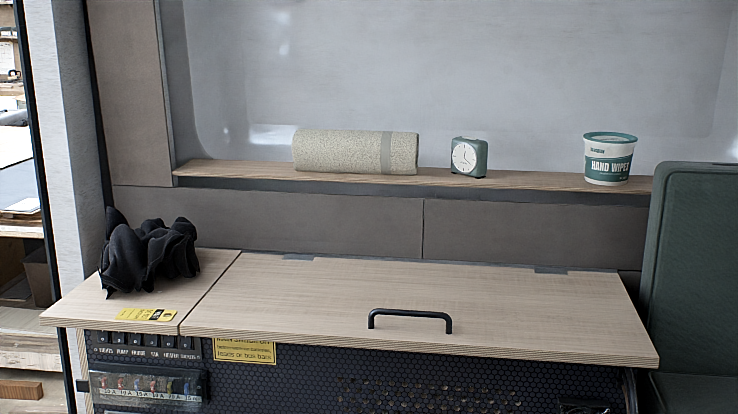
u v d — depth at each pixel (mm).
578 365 1164
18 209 2810
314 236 1443
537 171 1450
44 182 1380
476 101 1532
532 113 1525
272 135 1617
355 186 1537
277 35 1535
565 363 1166
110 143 1431
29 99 1330
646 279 1304
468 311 1192
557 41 1462
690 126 1490
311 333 1115
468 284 1298
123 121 1411
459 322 1153
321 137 1404
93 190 1436
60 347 1485
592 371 1164
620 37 1443
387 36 1505
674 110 1483
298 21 1518
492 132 1551
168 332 1146
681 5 1404
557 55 1473
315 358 1226
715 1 1393
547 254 1389
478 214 1380
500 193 1499
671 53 1441
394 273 1346
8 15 6662
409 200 1389
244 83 1586
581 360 1064
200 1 1496
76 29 1346
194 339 1244
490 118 1541
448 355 1190
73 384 1511
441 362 1196
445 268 1370
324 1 1494
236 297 1240
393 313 1116
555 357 1068
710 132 1489
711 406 1179
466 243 1404
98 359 1287
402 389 1221
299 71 1559
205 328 1134
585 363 1064
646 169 1506
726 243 1243
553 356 1068
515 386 1191
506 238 1389
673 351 1314
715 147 1494
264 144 1621
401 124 1572
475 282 1307
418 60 1515
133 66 1368
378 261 1403
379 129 1583
